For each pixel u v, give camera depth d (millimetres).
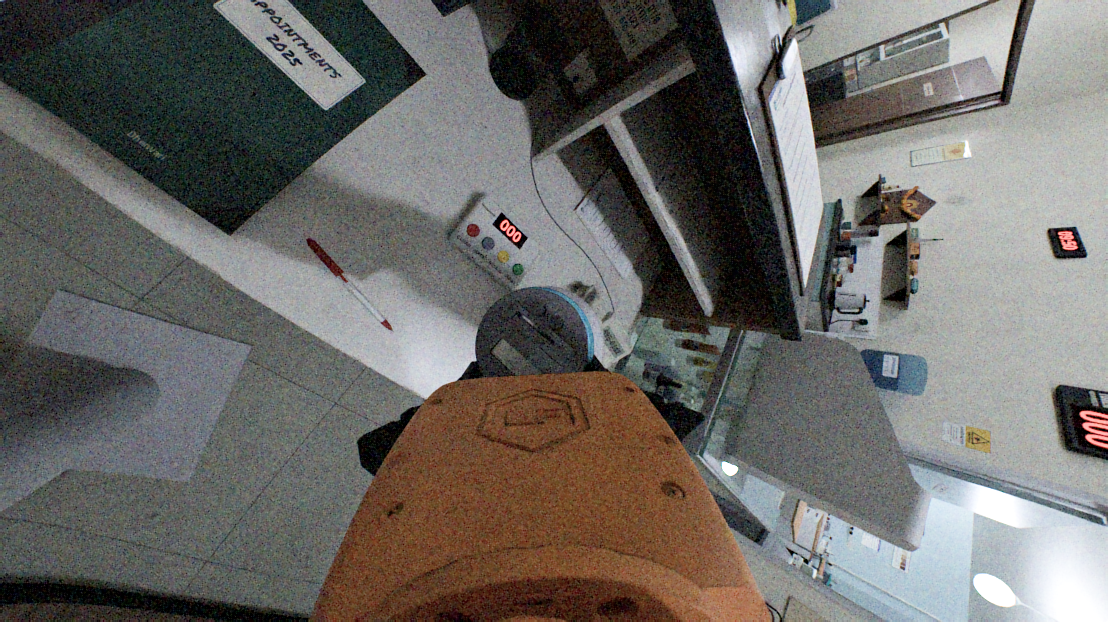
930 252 2058
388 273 354
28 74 165
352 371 954
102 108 190
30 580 523
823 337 514
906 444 1529
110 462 599
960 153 2324
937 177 2357
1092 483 1019
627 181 594
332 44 286
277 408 831
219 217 244
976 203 2013
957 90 2540
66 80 176
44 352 529
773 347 563
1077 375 1207
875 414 400
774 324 458
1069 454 1095
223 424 752
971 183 2122
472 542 50
